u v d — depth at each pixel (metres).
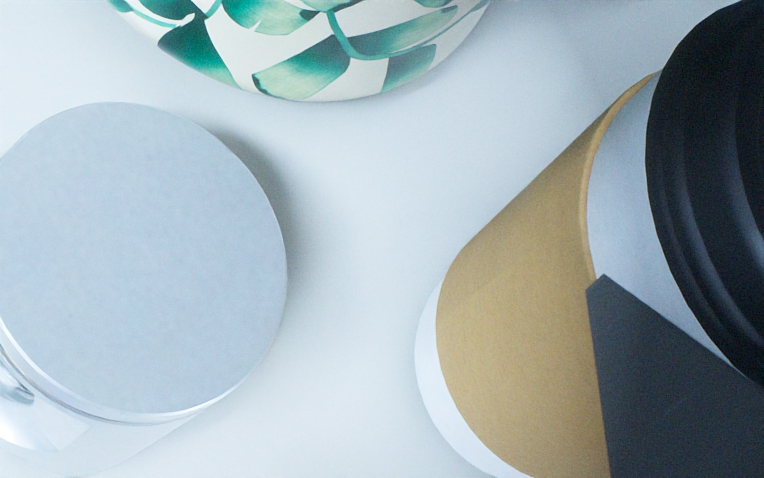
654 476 0.090
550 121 0.378
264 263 0.298
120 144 0.295
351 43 0.329
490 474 0.347
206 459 0.332
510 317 0.305
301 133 0.357
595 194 0.281
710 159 0.255
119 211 0.292
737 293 0.254
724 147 0.254
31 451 0.309
